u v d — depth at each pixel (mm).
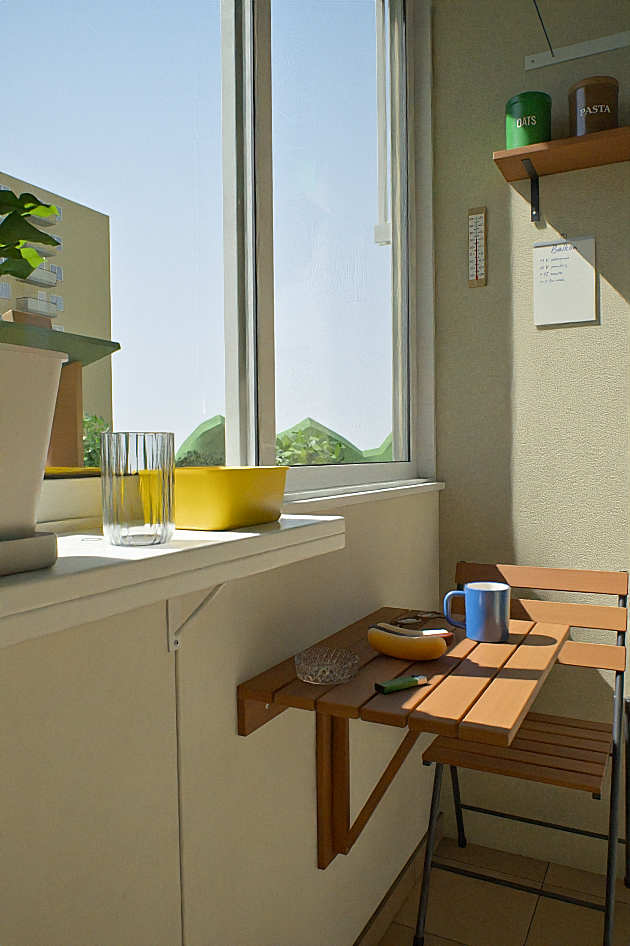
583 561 1718
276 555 716
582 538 1717
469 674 1047
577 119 1569
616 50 1638
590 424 1699
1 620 421
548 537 1755
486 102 1787
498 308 1793
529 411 1766
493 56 1774
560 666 1752
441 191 1852
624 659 1493
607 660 1507
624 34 1624
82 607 479
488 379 1812
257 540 683
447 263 1851
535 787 1791
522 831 1810
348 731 1250
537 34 1721
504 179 1773
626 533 1669
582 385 1704
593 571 1592
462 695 956
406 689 983
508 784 1823
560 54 1693
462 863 1779
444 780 1906
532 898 1630
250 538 672
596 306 1683
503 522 1807
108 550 578
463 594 1251
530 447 1768
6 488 461
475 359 1826
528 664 1093
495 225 1789
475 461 1836
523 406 1773
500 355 1795
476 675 1042
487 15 1776
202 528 716
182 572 580
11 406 456
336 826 1255
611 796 1414
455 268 1842
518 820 1732
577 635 1730
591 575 1590
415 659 1109
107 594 501
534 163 1649
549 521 1753
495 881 1445
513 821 1820
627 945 1461
